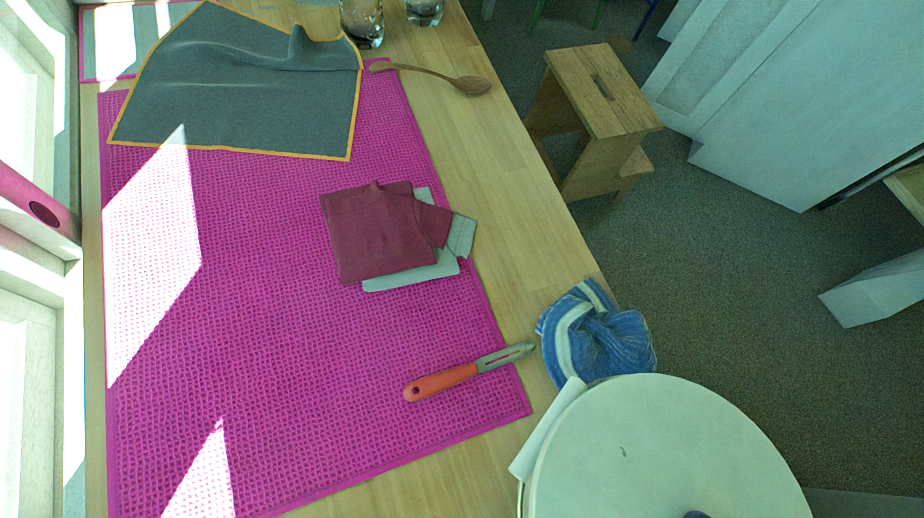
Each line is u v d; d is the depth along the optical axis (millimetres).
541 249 555
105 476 382
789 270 1657
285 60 611
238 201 518
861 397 1460
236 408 419
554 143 1770
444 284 510
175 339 439
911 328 1621
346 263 486
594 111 1168
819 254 1716
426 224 527
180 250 481
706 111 1614
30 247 445
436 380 442
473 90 659
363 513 399
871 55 1257
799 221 1780
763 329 1522
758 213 1766
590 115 1159
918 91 1277
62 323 530
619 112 1181
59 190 495
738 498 286
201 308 456
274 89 595
